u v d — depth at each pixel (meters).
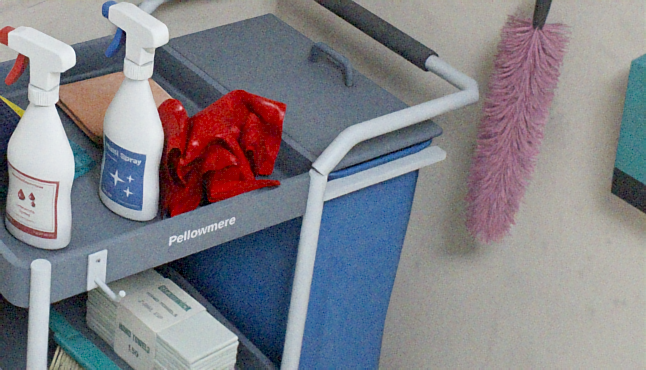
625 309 1.935
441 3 2.089
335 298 2.017
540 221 2.026
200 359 1.993
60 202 1.706
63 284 1.658
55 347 2.127
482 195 1.979
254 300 2.089
